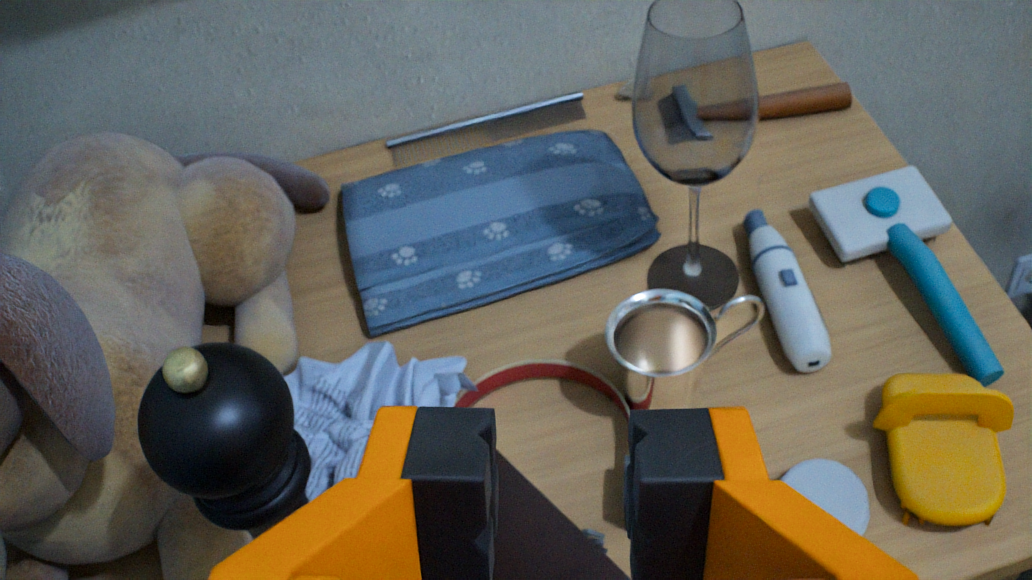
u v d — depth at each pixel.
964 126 1.029
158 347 0.557
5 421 0.383
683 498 0.101
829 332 0.652
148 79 0.774
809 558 0.087
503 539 0.550
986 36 0.938
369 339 0.704
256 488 0.364
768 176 0.766
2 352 0.353
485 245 0.721
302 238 0.790
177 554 0.534
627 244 0.714
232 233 0.660
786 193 0.750
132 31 0.739
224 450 0.335
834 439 0.594
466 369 0.673
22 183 0.643
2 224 0.647
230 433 0.336
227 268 0.663
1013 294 1.285
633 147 0.811
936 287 0.625
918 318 0.649
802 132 0.797
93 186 0.621
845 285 0.678
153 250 0.618
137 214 0.625
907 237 0.655
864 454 0.584
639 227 0.718
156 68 0.769
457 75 0.844
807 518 0.092
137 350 0.537
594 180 0.748
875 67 0.939
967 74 0.972
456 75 0.844
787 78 0.850
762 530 0.093
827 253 0.701
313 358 0.699
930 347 0.631
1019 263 1.235
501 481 0.562
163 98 0.791
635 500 0.105
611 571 0.519
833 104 0.797
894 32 0.910
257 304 0.680
